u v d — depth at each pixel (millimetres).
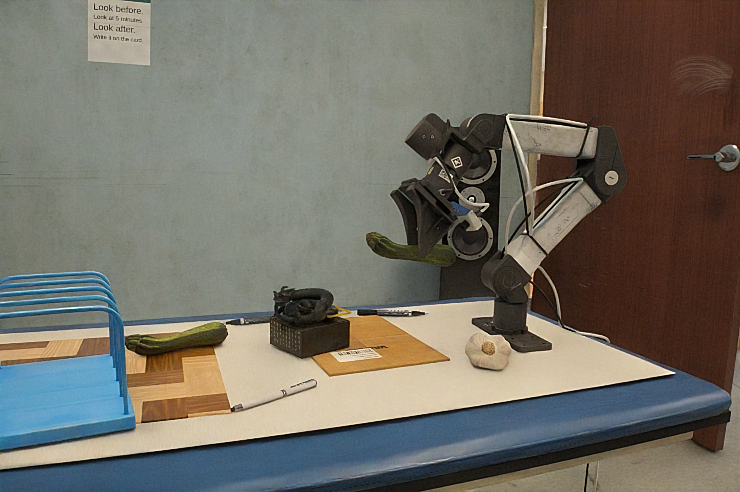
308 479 579
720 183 1778
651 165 2043
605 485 1641
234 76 2154
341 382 812
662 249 2008
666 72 1960
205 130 2144
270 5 2163
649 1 2013
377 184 2420
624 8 2129
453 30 2447
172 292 2183
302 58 2235
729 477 1673
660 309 2023
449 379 831
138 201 2094
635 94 2100
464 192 2135
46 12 1899
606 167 991
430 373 855
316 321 921
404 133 2432
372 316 1170
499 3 2507
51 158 1970
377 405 734
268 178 2254
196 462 591
